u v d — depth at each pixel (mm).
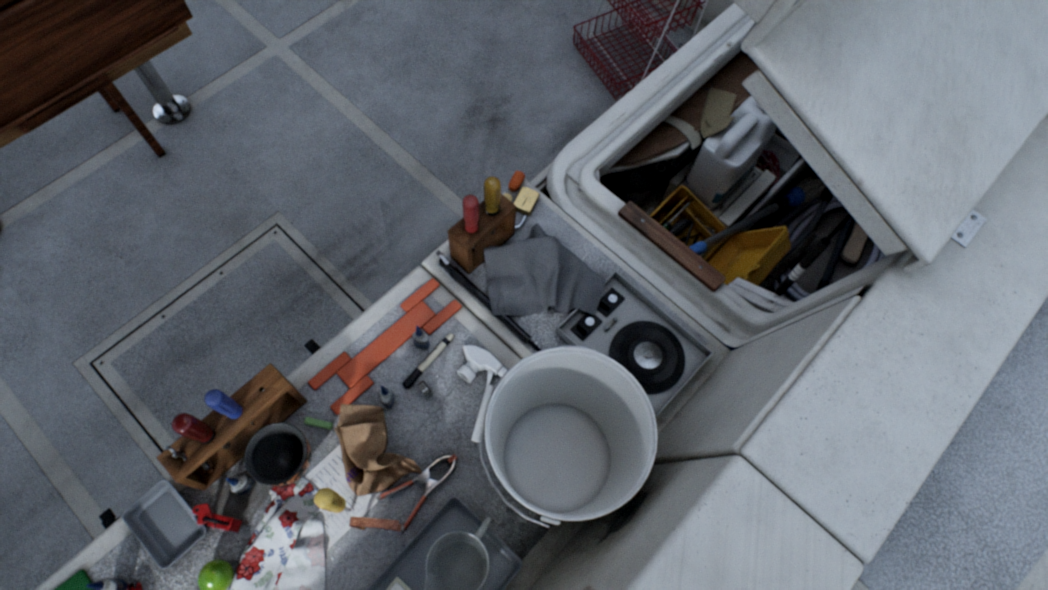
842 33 891
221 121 2375
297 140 2355
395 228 2223
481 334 1282
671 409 1235
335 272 2147
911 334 895
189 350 2012
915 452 827
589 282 1305
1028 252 958
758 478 804
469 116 2436
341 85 2469
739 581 754
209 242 2169
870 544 778
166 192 2241
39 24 1676
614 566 843
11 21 1624
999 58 974
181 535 1104
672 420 1211
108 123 2348
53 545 1769
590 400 1159
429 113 2433
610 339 1284
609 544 935
